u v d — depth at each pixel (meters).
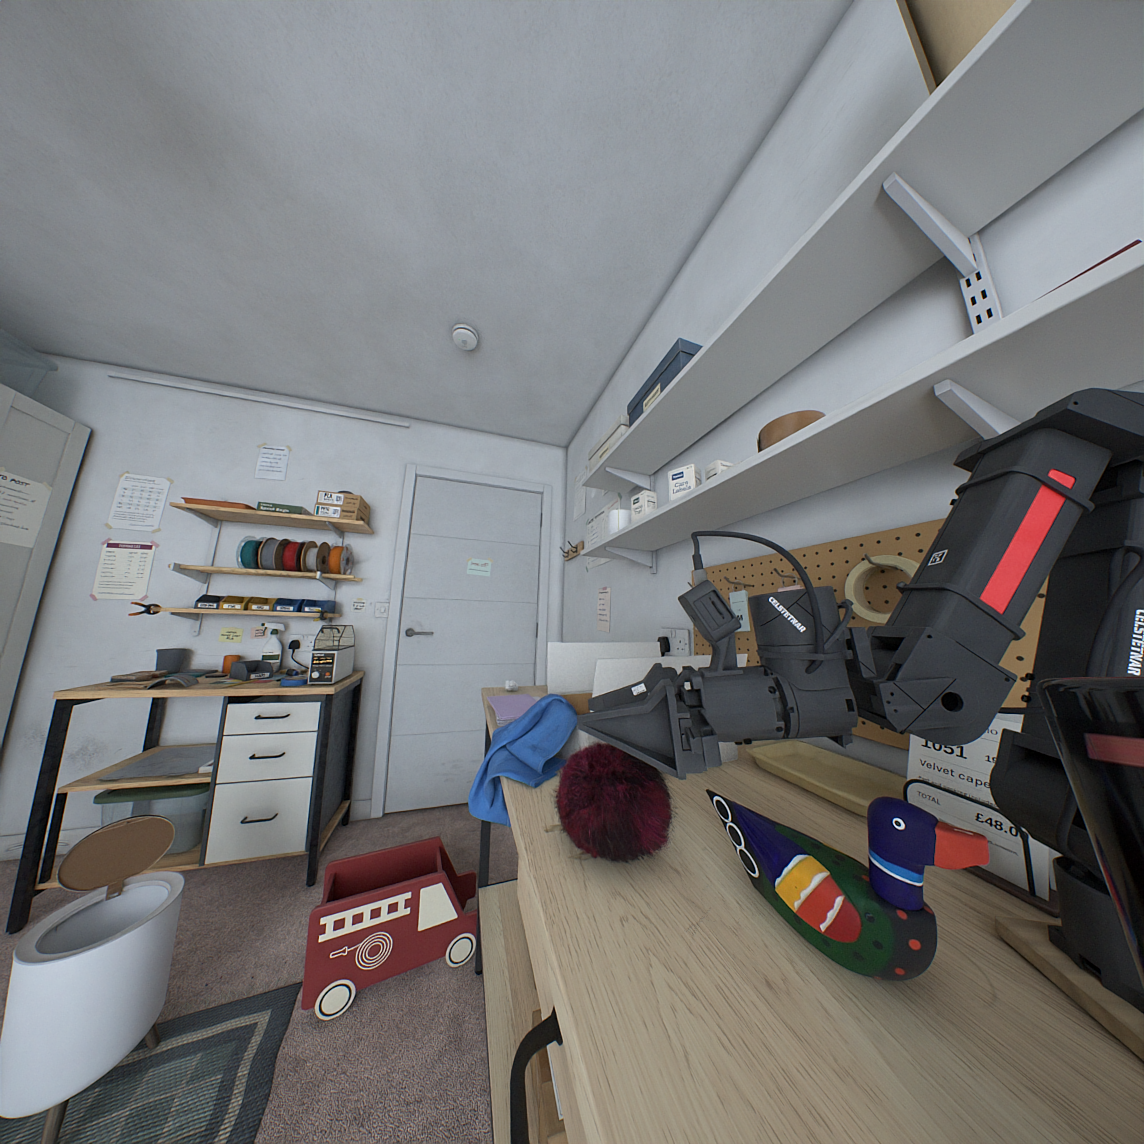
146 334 1.363
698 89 0.695
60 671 1.323
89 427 1.474
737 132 0.761
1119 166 0.304
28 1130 0.549
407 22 0.611
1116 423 0.190
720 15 0.596
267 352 1.482
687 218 0.950
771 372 0.669
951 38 0.325
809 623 0.223
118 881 0.722
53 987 0.542
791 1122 0.136
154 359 1.508
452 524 2.016
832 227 0.407
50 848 0.984
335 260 1.082
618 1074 0.153
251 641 1.582
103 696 1.061
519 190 0.893
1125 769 0.088
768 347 0.607
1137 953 0.086
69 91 0.679
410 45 0.640
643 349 1.335
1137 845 0.085
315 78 0.681
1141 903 0.084
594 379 1.663
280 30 0.615
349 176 0.858
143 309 1.243
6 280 1.104
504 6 0.593
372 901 0.856
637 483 1.168
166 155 0.798
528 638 2.069
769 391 0.727
